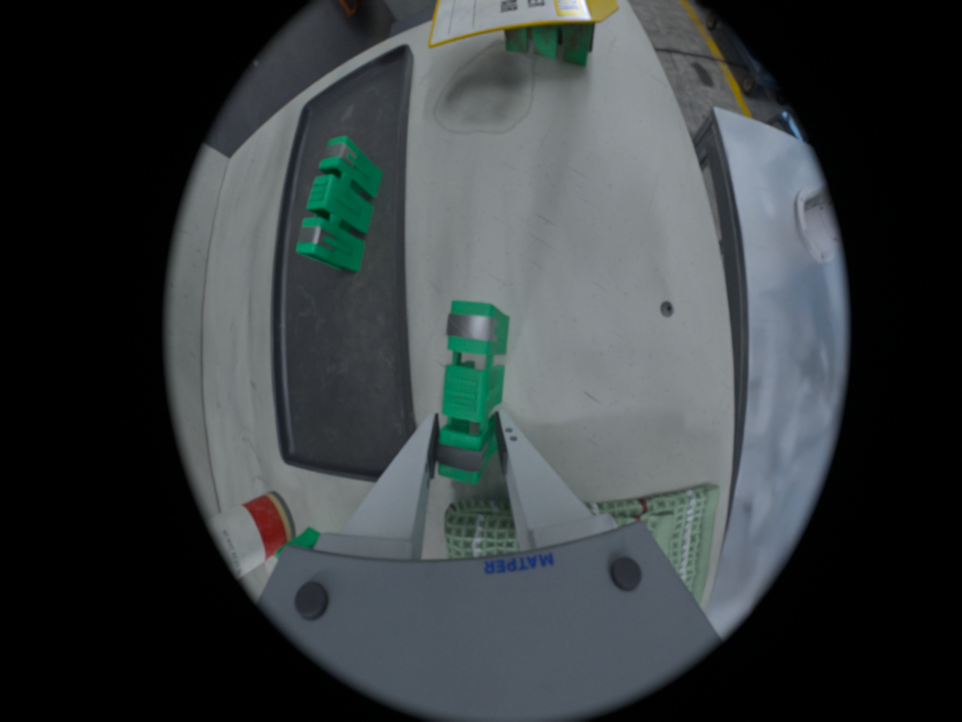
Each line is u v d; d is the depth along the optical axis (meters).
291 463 0.154
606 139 0.143
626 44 0.145
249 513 0.135
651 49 0.141
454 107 0.164
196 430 0.196
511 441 0.106
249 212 0.209
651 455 0.128
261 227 0.199
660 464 0.127
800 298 0.238
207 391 0.212
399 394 0.139
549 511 0.071
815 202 0.204
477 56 0.165
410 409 0.146
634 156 0.140
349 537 0.052
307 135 0.191
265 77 0.278
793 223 0.244
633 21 0.145
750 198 0.261
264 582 0.181
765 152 0.256
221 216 0.229
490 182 0.155
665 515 0.111
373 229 0.164
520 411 0.143
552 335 0.142
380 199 0.164
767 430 0.240
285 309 0.177
